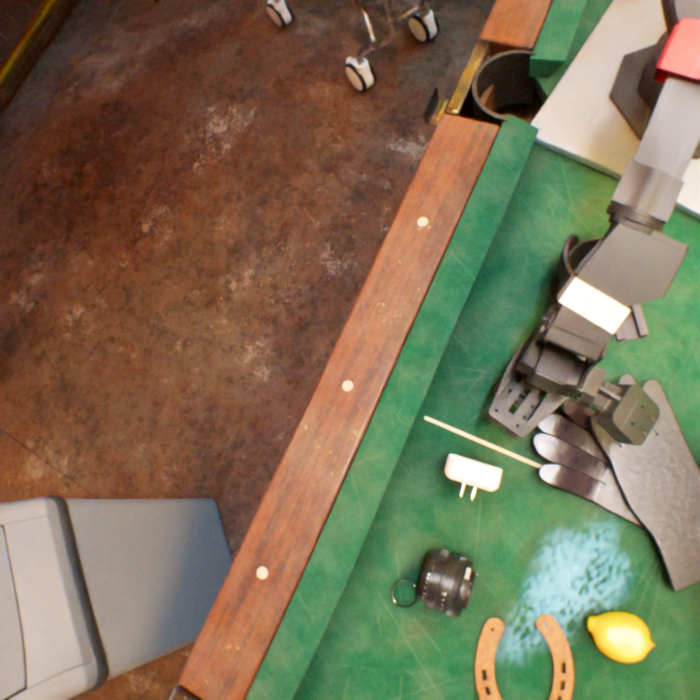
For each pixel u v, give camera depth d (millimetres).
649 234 369
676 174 360
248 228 1729
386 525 626
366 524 595
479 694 543
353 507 603
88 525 953
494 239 697
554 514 585
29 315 1858
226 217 1763
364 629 598
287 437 1486
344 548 593
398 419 620
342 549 593
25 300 1885
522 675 543
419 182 704
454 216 676
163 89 2025
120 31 2232
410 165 1646
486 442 625
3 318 1891
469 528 603
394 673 576
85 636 807
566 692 521
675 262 366
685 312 611
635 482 552
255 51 1961
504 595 573
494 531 595
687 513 528
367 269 1579
